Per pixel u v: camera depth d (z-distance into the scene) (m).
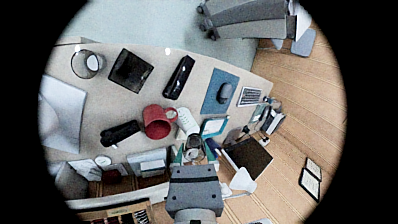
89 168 0.300
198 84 0.368
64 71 0.137
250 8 0.337
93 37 0.477
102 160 0.314
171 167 0.181
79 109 0.195
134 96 0.279
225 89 0.400
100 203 0.183
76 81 0.167
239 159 0.560
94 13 0.380
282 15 0.251
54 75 0.124
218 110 0.505
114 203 0.216
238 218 0.356
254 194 0.481
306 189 0.449
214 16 0.561
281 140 1.103
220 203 0.097
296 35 0.310
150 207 0.249
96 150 0.293
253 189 0.270
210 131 0.572
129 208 0.222
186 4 0.645
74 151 0.232
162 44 0.793
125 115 0.294
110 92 0.235
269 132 1.061
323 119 0.690
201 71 0.342
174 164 0.187
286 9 0.212
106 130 0.275
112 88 0.232
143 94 0.291
